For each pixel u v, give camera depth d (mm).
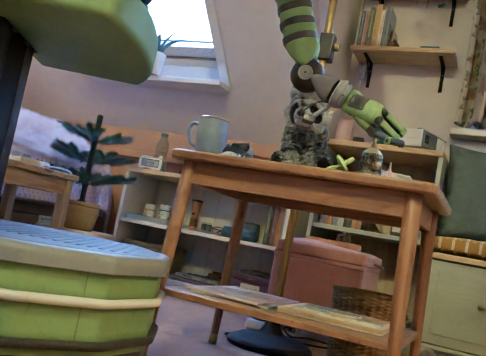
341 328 1316
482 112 2546
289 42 1307
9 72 1288
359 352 1717
